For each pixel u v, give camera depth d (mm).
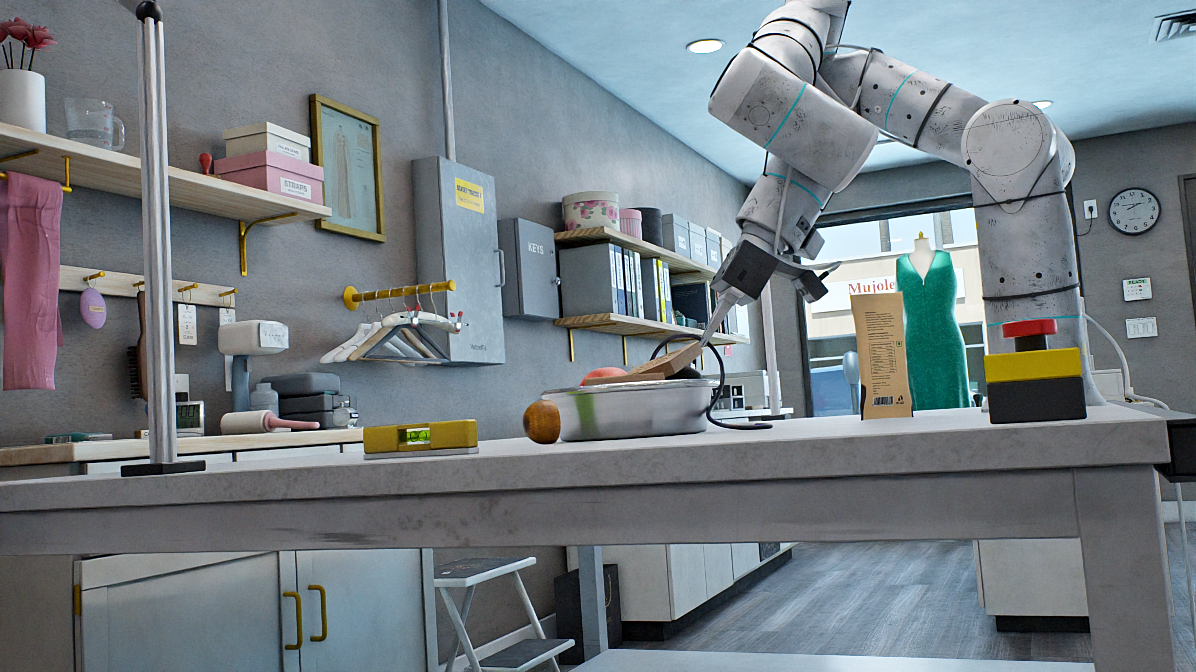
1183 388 6329
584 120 4692
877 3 4159
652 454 828
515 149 4020
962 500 740
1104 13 4448
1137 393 6425
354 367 2944
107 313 2181
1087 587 705
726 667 2461
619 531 847
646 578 3917
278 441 2006
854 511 771
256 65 2687
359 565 2217
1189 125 6394
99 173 2059
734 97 1307
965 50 4793
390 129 3231
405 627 2349
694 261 5183
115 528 1079
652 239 4718
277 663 1961
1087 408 1220
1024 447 716
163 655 1718
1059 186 1396
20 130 1809
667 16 4141
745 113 1313
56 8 2140
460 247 3350
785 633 3897
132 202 2271
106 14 2256
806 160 1327
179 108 2425
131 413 2213
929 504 749
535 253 3889
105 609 1616
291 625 1997
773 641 3775
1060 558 3612
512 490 891
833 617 4134
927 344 6500
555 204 4313
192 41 2485
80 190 2149
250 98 2653
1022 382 790
